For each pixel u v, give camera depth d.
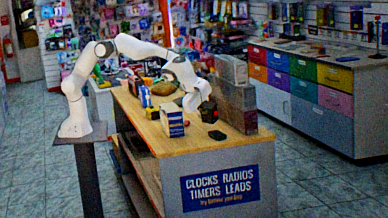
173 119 1.969
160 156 1.834
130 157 2.694
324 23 3.596
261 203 1.906
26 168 3.917
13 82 7.948
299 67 3.527
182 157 1.841
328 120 3.252
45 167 3.876
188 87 1.923
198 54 6.375
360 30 3.322
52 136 4.676
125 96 2.818
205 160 1.850
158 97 2.681
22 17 8.390
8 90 7.326
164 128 2.066
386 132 3.015
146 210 2.681
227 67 1.953
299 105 3.613
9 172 3.884
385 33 2.944
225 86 2.020
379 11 3.105
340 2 3.493
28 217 3.050
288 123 3.832
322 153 3.355
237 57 4.993
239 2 5.039
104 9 7.528
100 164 3.765
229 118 2.032
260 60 4.169
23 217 3.060
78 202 3.157
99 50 2.129
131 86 2.861
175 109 1.992
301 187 2.911
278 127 3.997
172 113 1.964
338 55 3.258
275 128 3.985
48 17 6.542
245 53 4.996
